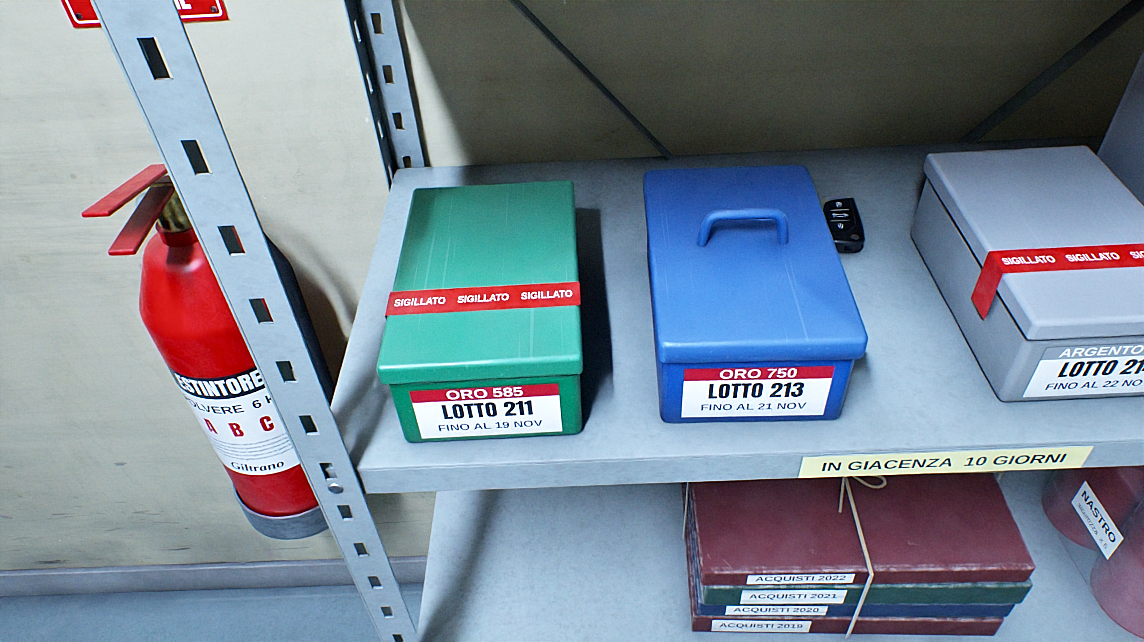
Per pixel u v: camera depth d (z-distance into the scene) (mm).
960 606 801
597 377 626
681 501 974
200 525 1350
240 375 863
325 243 952
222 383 863
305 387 509
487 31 780
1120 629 835
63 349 1067
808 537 789
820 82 819
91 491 1282
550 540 944
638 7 765
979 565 759
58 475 1253
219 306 814
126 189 715
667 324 542
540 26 756
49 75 806
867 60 804
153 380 1109
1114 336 542
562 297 567
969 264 619
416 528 1362
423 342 541
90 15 764
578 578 907
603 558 924
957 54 800
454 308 564
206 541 1383
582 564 919
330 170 884
